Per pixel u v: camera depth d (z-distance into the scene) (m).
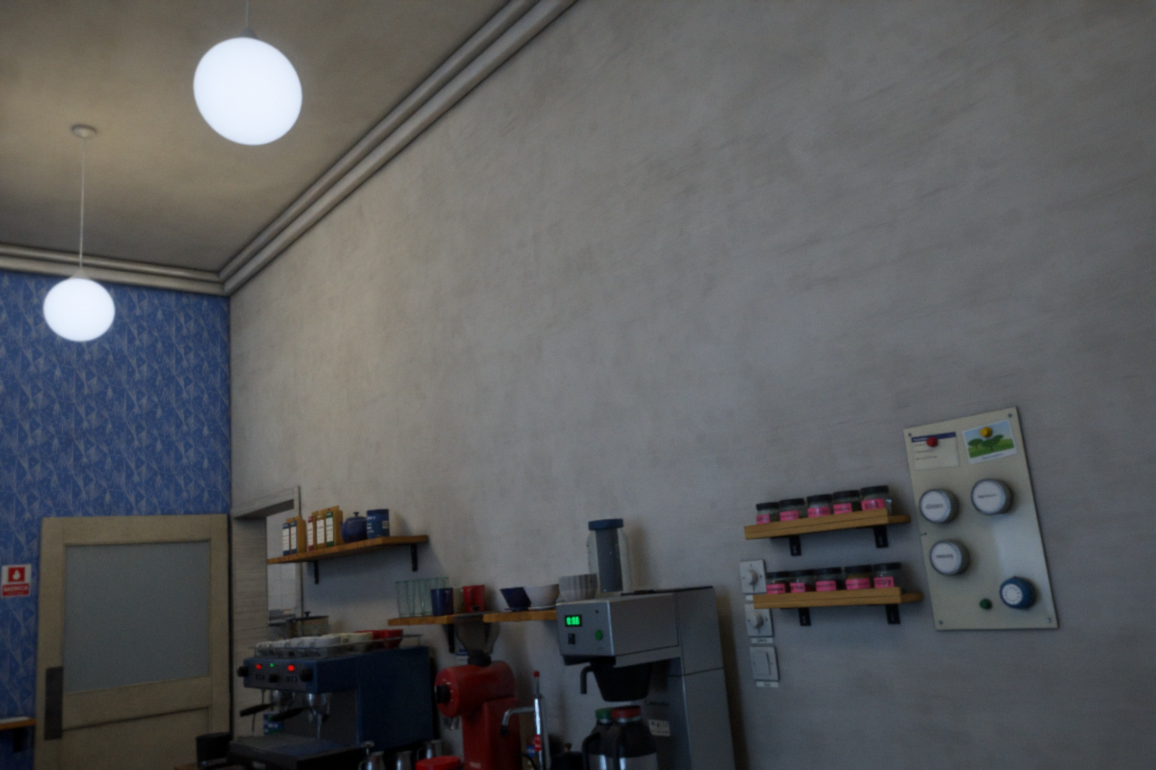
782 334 2.366
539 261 3.219
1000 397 1.912
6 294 5.016
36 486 4.907
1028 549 1.841
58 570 4.788
